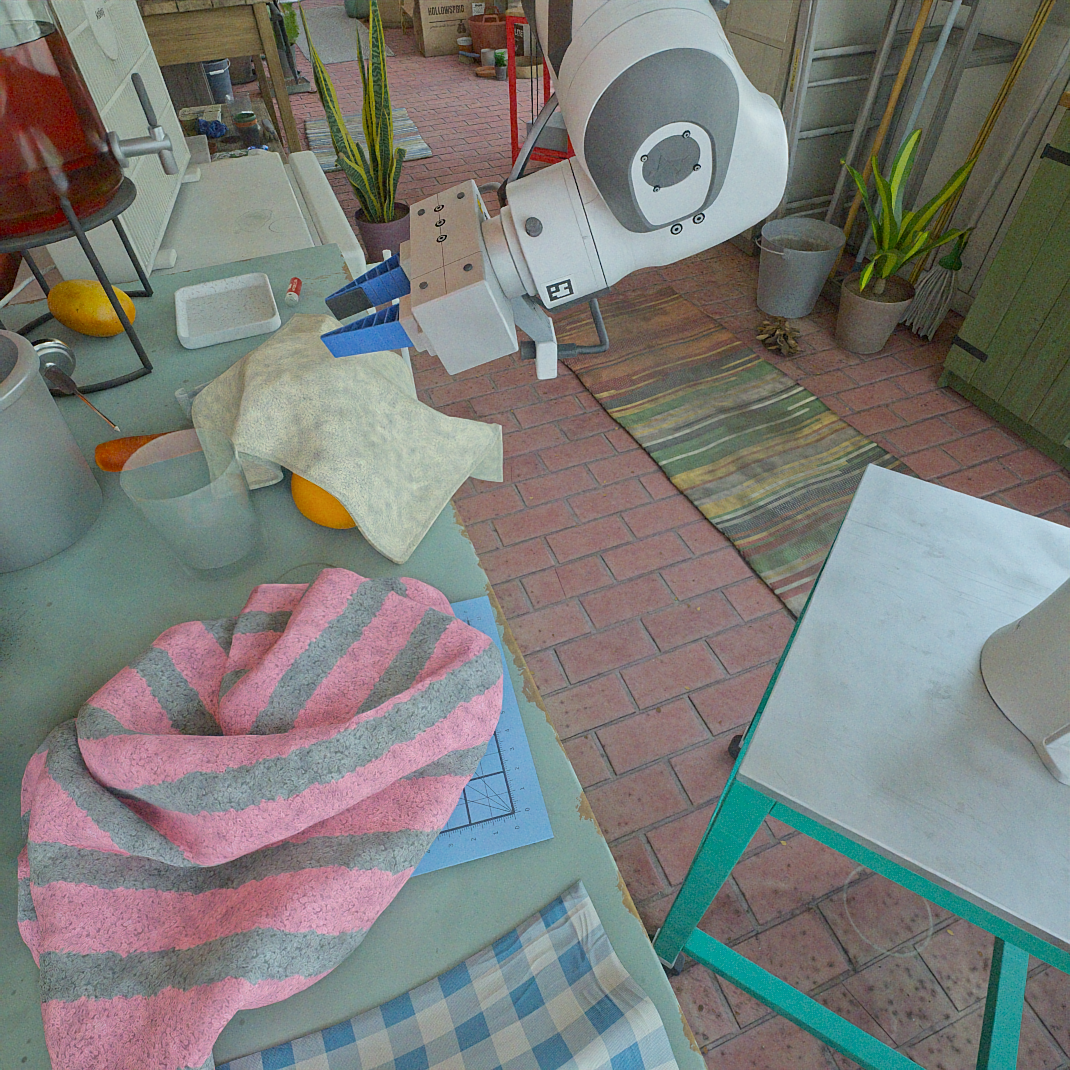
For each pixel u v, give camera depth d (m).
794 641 0.605
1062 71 1.871
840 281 2.447
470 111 4.203
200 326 0.765
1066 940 0.440
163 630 0.481
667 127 0.345
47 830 0.341
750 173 0.411
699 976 1.052
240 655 0.416
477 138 3.839
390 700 0.367
